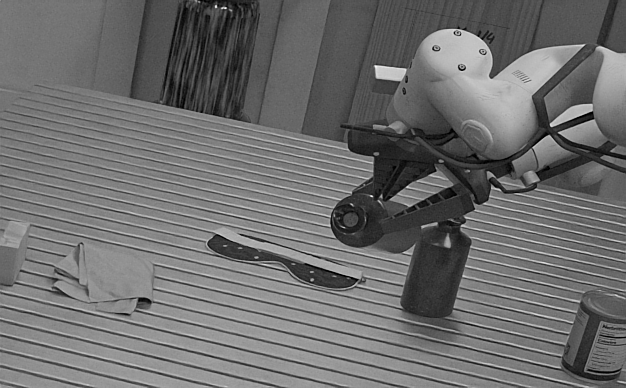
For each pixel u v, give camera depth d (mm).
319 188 2675
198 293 2290
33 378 2032
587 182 2072
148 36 4161
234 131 2854
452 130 1796
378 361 2178
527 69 1720
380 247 2028
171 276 2327
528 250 2560
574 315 2372
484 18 4046
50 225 2428
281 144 2830
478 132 1697
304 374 2123
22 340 2119
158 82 4212
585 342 2177
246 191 2628
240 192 2621
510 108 1687
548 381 2186
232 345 2171
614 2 3960
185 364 2115
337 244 2490
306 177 2709
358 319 2279
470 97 1697
